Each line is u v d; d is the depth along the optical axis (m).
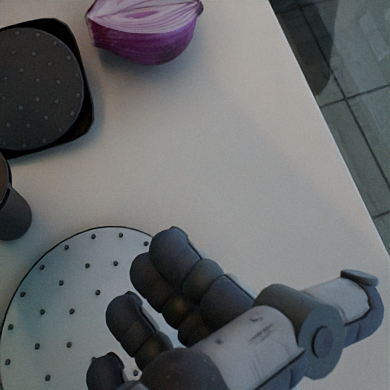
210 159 0.359
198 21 0.406
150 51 0.338
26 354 0.277
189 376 0.103
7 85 0.335
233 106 0.378
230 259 0.331
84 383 0.263
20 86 0.336
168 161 0.355
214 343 0.114
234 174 0.356
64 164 0.346
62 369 0.269
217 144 0.364
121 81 0.377
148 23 0.342
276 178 0.358
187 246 0.163
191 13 0.356
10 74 0.336
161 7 0.361
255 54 0.399
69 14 0.396
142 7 0.359
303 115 0.381
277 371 0.112
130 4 0.356
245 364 0.110
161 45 0.336
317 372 0.119
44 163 0.345
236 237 0.337
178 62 0.389
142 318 0.174
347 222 0.350
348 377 0.309
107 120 0.363
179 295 0.168
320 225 0.347
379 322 0.134
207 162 0.357
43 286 0.300
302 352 0.116
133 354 0.170
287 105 0.383
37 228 0.326
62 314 0.288
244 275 0.328
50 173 0.342
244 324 0.119
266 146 0.367
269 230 0.342
